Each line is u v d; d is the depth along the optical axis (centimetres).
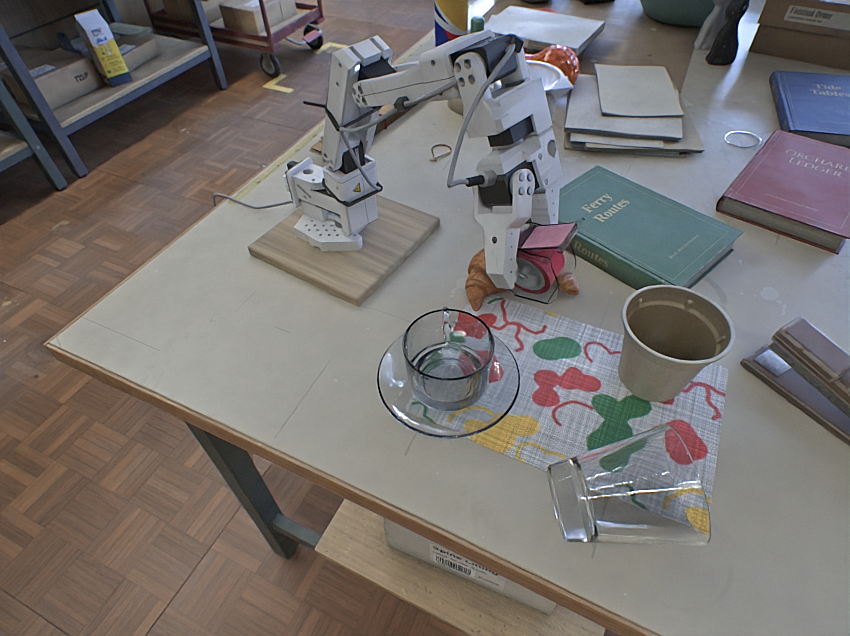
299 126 245.8
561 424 50.6
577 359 55.7
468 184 38.1
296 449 49.8
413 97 42.2
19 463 134.4
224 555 117.7
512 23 108.5
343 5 351.5
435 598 90.6
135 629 108.7
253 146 234.9
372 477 47.7
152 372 56.4
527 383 53.9
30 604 112.6
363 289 61.8
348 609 109.7
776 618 39.6
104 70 221.4
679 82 97.3
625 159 81.2
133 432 139.3
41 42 252.1
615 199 69.5
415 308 61.5
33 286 177.9
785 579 41.3
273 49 265.1
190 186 215.2
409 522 45.9
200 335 59.7
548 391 53.1
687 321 51.4
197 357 57.6
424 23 326.6
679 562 42.2
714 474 46.9
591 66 103.1
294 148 86.2
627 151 81.3
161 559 117.6
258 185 79.4
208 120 251.8
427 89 40.0
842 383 47.2
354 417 51.9
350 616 108.8
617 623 40.1
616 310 60.4
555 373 54.6
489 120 37.4
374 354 57.1
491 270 41.7
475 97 37.2
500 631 87.1
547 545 43.3
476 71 36.0
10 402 146.9
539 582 41.7
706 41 105.3
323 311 61.7
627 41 110.4
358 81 47.7
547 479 47.1
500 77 37.5
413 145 85.9
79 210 206.0
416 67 40.2
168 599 112.2
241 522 122.4
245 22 268.9
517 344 57.3
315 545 98.8
